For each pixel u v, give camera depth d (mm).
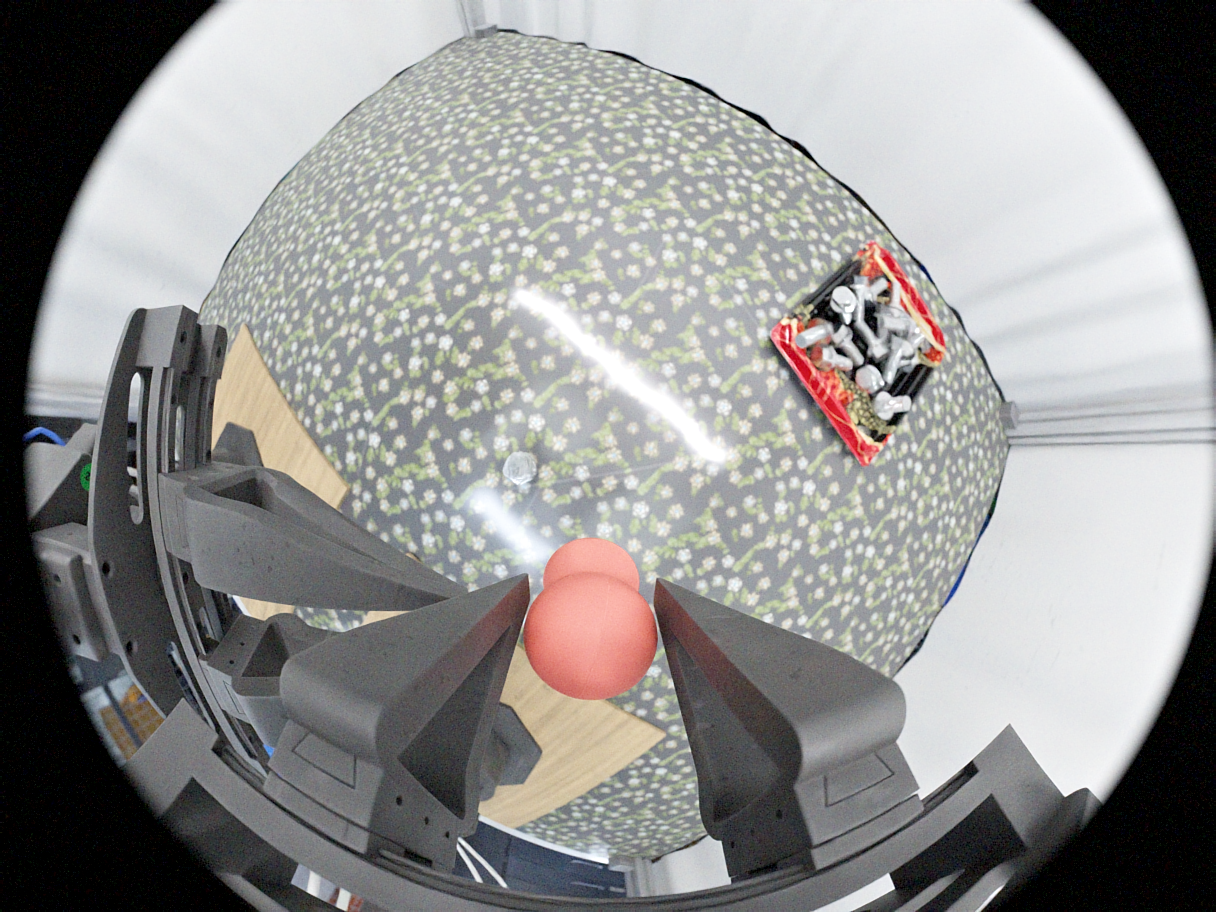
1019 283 252
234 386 337
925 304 416
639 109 393
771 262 398
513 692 362
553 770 362
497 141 379
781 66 280
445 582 88
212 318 337
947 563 413
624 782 377
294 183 352
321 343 361
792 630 394
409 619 59
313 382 360
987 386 426
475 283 376
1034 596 233
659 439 386
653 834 377
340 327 364
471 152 377
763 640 60
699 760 60
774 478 394
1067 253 116
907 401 335
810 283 401
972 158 175
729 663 55
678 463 387
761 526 392
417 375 371
